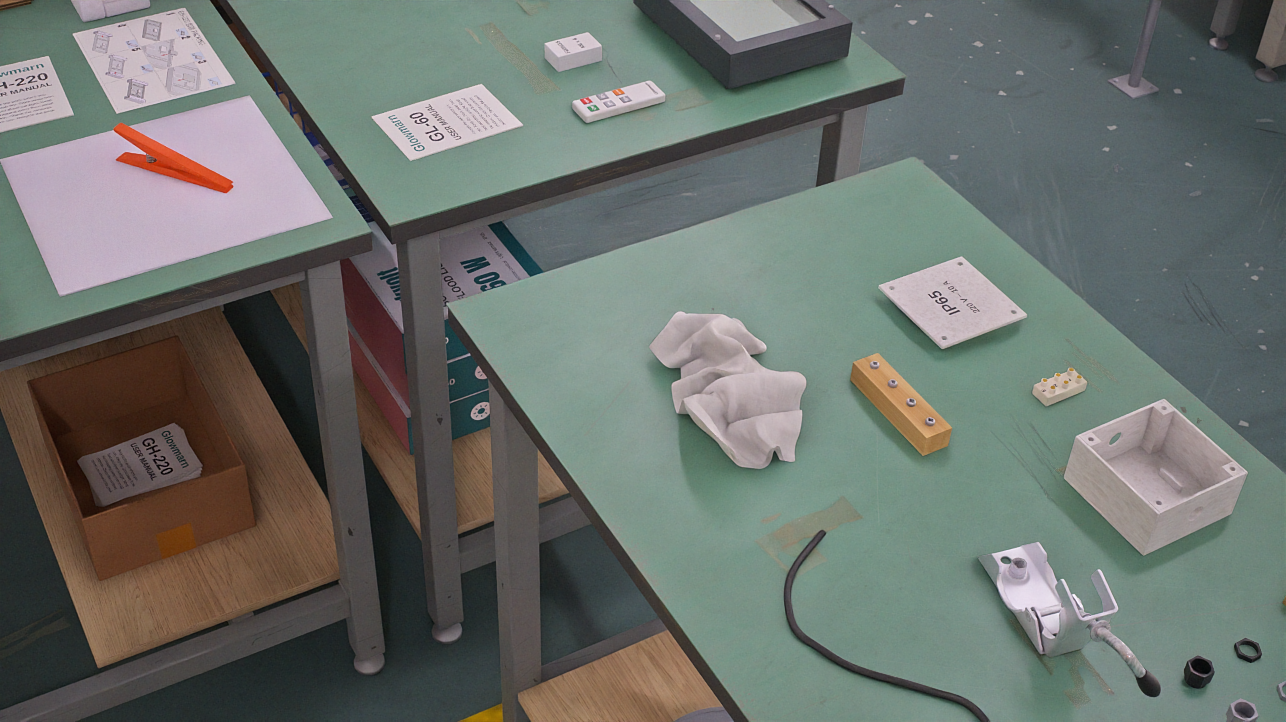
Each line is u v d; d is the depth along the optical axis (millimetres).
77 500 2234
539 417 1537
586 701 2014
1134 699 1308
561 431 1524
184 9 2096
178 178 1807
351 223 1758
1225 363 2827
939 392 1582
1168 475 1488
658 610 1389
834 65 2040
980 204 3164
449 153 1865
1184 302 2953
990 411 1564
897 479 1490
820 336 1640
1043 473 1502
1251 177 3270
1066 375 1589
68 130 1878
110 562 2121
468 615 2349
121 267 1686
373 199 1793
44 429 2195
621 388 1572
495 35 2069
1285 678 1328
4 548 2414
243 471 2143
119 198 1778
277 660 2275
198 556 2172
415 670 2271
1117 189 3220
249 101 1934
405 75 1990
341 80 1977
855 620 1362
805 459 1506
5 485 2512
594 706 2009
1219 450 1454
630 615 2359
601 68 2016
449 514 2140
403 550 2439
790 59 1993
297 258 1723
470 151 1869
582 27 2091
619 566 2429
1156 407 1494
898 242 1764
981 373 1605
